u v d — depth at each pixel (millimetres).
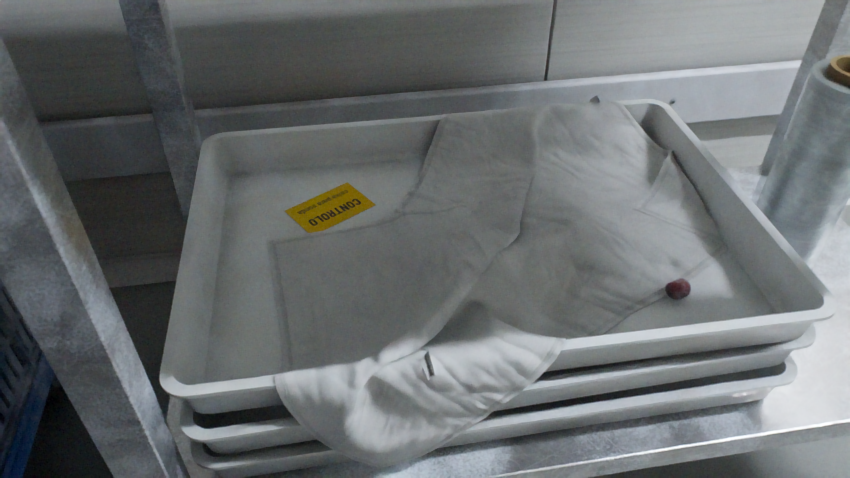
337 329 648
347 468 650
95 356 449
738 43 1129
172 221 1169
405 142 868
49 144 1014
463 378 561
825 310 604
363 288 690
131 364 491
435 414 581
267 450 609
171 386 541
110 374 462
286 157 854
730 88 1157
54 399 980
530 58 1082
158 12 711
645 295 681
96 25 937
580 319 657
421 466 652
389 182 833
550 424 662
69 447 950
